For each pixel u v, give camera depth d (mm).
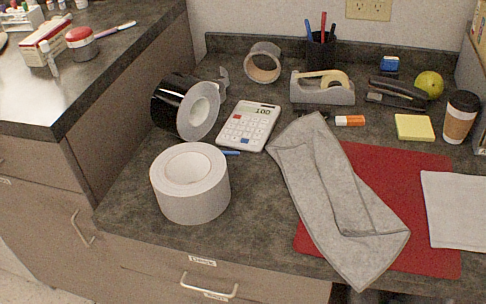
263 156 765
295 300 668
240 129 809
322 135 779
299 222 630
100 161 774
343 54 1001
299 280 616
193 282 737
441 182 655
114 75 782
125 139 857
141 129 920
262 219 647
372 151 741
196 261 672
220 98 905
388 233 587
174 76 776
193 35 1122
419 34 916
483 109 683
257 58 1070
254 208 667
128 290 1025
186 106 747
